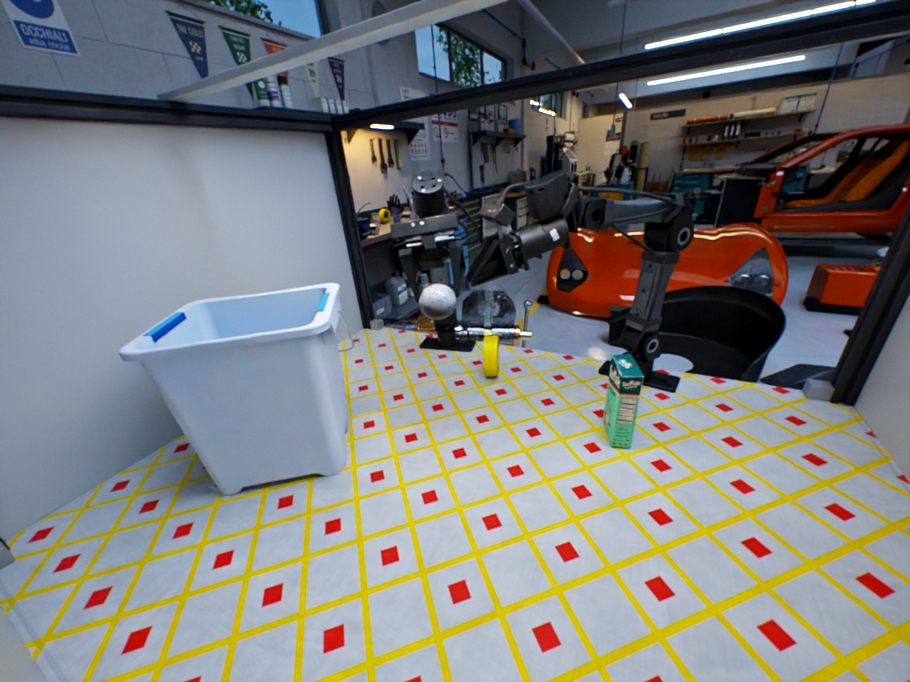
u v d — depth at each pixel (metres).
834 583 0.488
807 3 7.649
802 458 0.683
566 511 0.623
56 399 0.700
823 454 0.687
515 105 6.624
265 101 2.283
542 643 0.455
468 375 1.059
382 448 0.806
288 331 0.587
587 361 1.074
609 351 2.606
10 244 0.623
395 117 1.023
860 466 0.655
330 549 0.596
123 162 0.738
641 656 0.435
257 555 0.597
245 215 0.974
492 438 0.805
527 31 6.343
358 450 0.807
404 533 0.611
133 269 0.777
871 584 0.483
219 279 0.938
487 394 0.962
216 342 0.572
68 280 0.692
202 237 0.888
